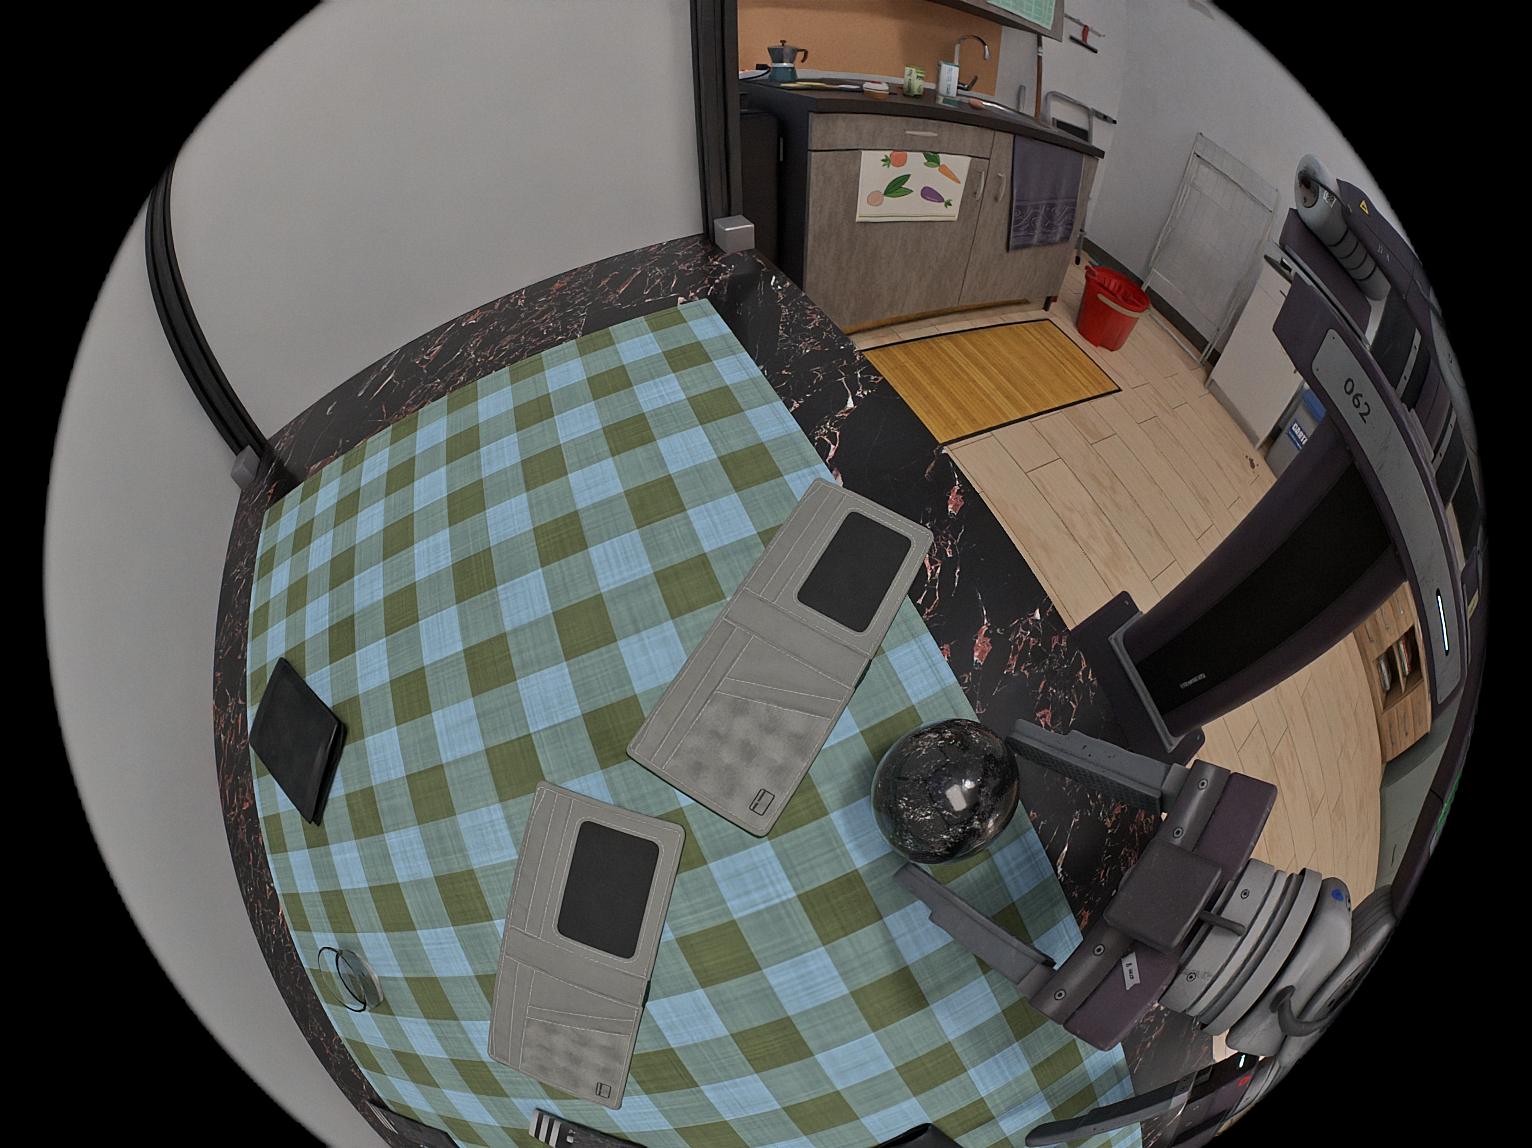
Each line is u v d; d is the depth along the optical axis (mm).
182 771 167
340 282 366
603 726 289
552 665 306
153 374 151
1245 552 487
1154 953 93
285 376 401
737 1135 152
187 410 253
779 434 392
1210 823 113
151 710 143
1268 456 1427
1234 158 784
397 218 351
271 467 414
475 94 270
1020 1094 151
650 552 344
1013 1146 115
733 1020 203
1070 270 2049
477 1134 111
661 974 218
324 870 217
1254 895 73
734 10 266
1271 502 419
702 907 239
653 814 265
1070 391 1524
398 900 220
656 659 309
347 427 429
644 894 240
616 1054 183
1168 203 1451
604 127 389
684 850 256
